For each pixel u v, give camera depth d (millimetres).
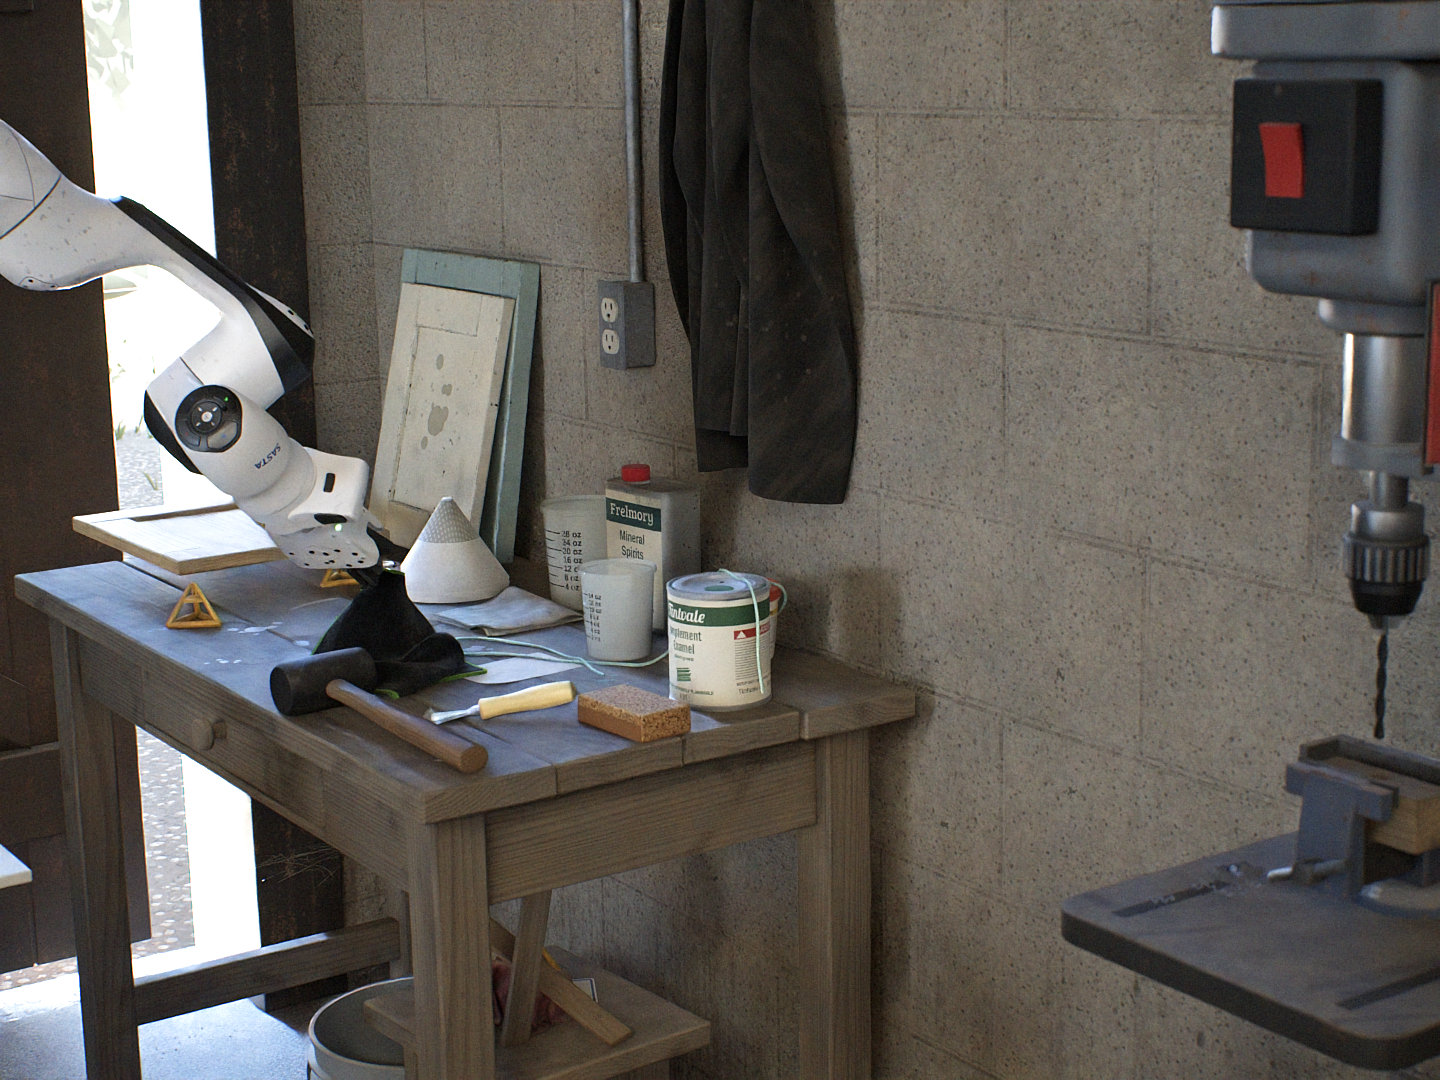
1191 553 2172
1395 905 1447
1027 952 2448
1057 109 2240
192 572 2873
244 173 3345
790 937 2812
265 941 3565
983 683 2447
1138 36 2138
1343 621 2031
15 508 3567
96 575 3116
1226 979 1361
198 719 2674
